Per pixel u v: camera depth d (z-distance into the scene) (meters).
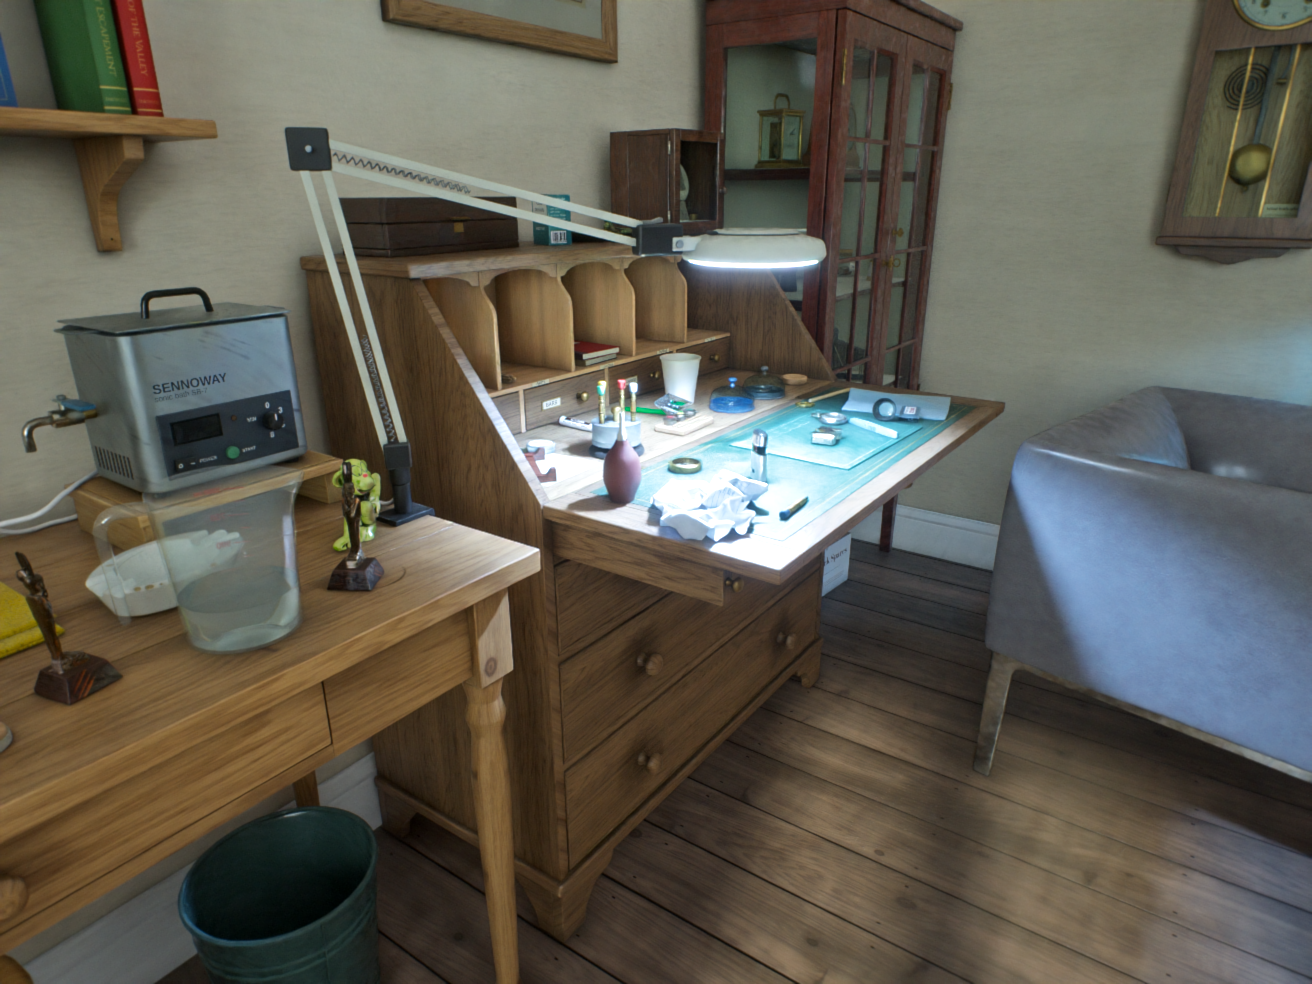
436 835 1.602
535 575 1.161
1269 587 1.281
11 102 0.879
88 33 0.897
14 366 1.013
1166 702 1.435
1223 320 2.183
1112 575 1.447
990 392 2.574
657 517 1.071
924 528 2.804
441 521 1.059
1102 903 1.444
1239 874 1.503
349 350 1.260
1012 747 1.849
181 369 0.940
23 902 0.594
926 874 1.506
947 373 2.634
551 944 1.369
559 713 1.244
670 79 1.929
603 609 1.285
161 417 0.932
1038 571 1.543
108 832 0.669
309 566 0.932
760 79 2.175
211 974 1.102
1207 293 2.187
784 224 2.435
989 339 2.532
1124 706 1.509
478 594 0.907
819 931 1.391
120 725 0.654
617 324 1.665
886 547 2.846
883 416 1.530
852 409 1.582
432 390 1.176
